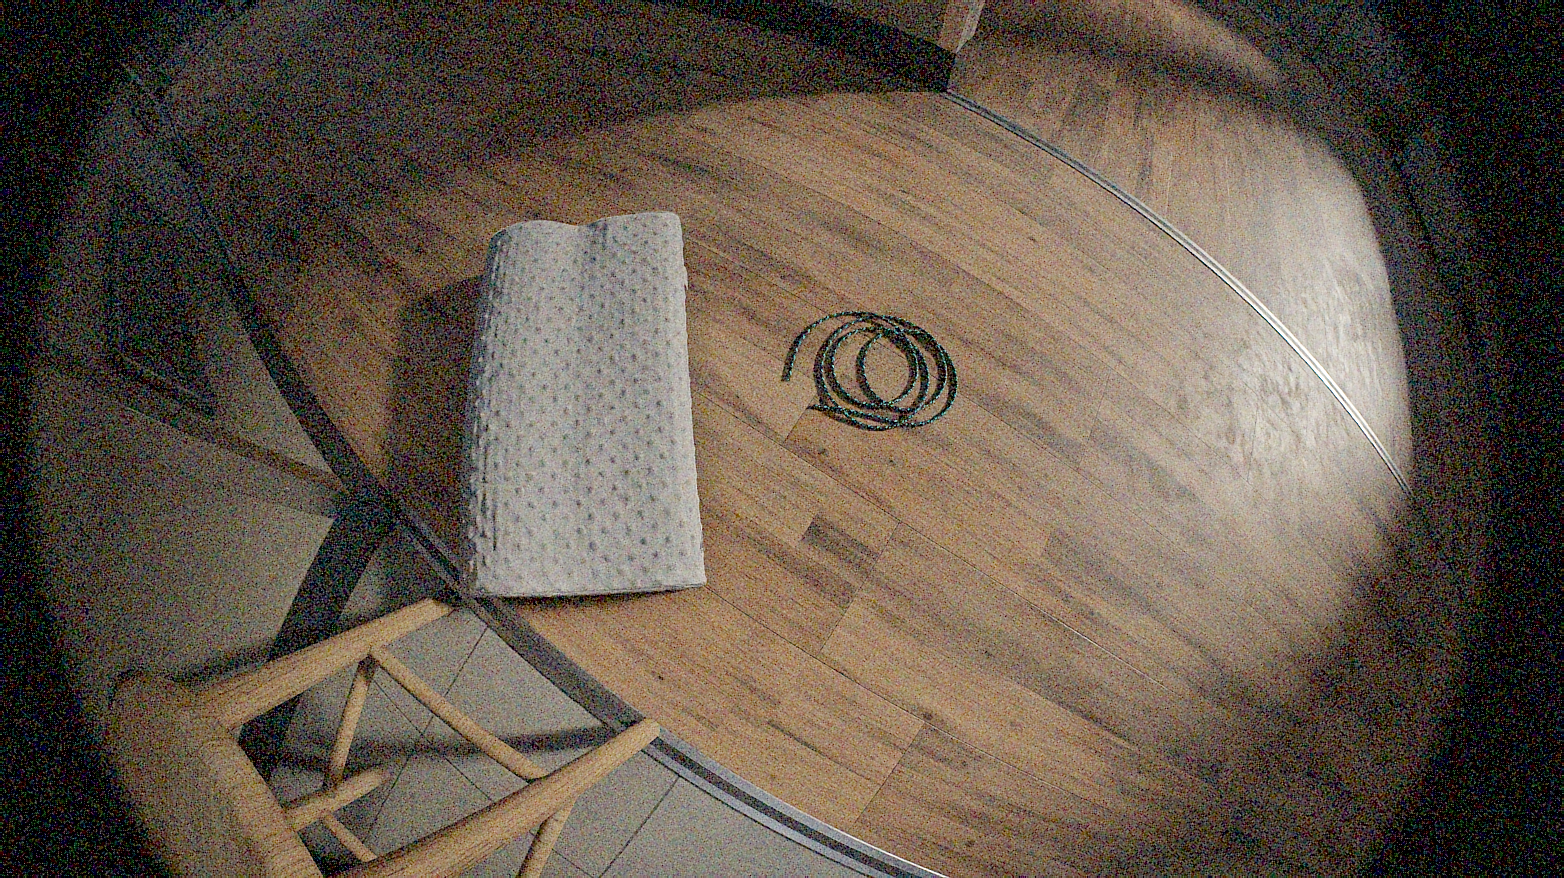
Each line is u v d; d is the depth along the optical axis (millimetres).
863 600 565
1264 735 468
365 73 970
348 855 412
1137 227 756
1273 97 1095
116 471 179
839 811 485
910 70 844
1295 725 463
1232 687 502
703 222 727
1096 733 501
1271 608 536
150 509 223
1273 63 1269
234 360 452
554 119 819
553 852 456
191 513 273
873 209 738
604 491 536
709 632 553
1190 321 695
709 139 787
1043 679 529
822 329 670
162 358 250
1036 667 534
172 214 541
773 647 548
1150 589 559
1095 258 725
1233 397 651
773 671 539
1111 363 663
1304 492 595
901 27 766
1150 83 953
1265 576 554
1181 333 686
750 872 458
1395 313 769
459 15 1035
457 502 594
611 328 594
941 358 656
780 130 795
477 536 494
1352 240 848
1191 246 749
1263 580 552
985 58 908
